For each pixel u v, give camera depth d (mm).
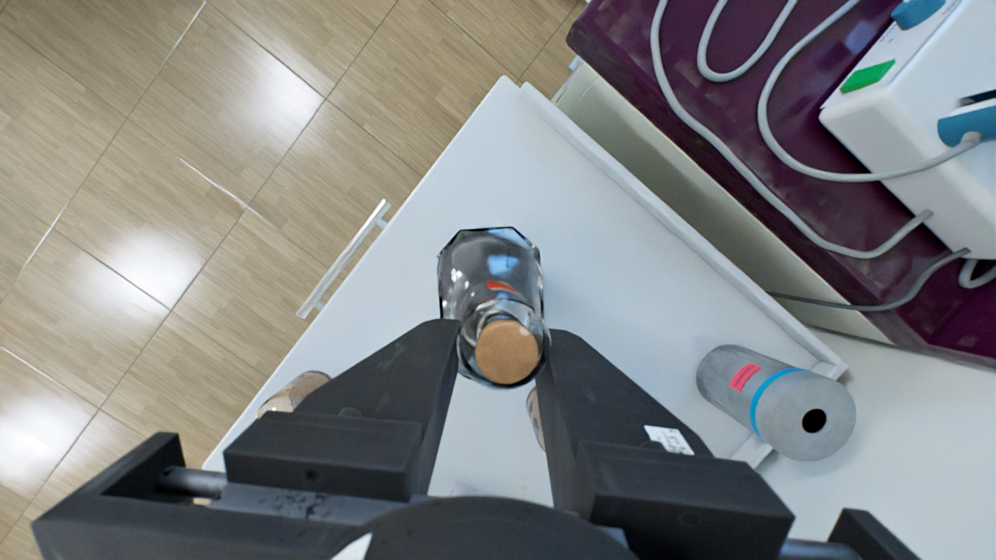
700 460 69
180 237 1142
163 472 70
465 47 1106
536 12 1102
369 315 342
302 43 1086
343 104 1112
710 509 59
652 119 310
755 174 290
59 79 1072
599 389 101
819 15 277
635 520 60
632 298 351
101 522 55
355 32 1088
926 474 289
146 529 54
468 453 364
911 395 328
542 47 1115
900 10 251
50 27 1054
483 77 1119
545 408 116
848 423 274
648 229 343
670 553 62
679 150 320
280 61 1090
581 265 345
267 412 73
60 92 1076
